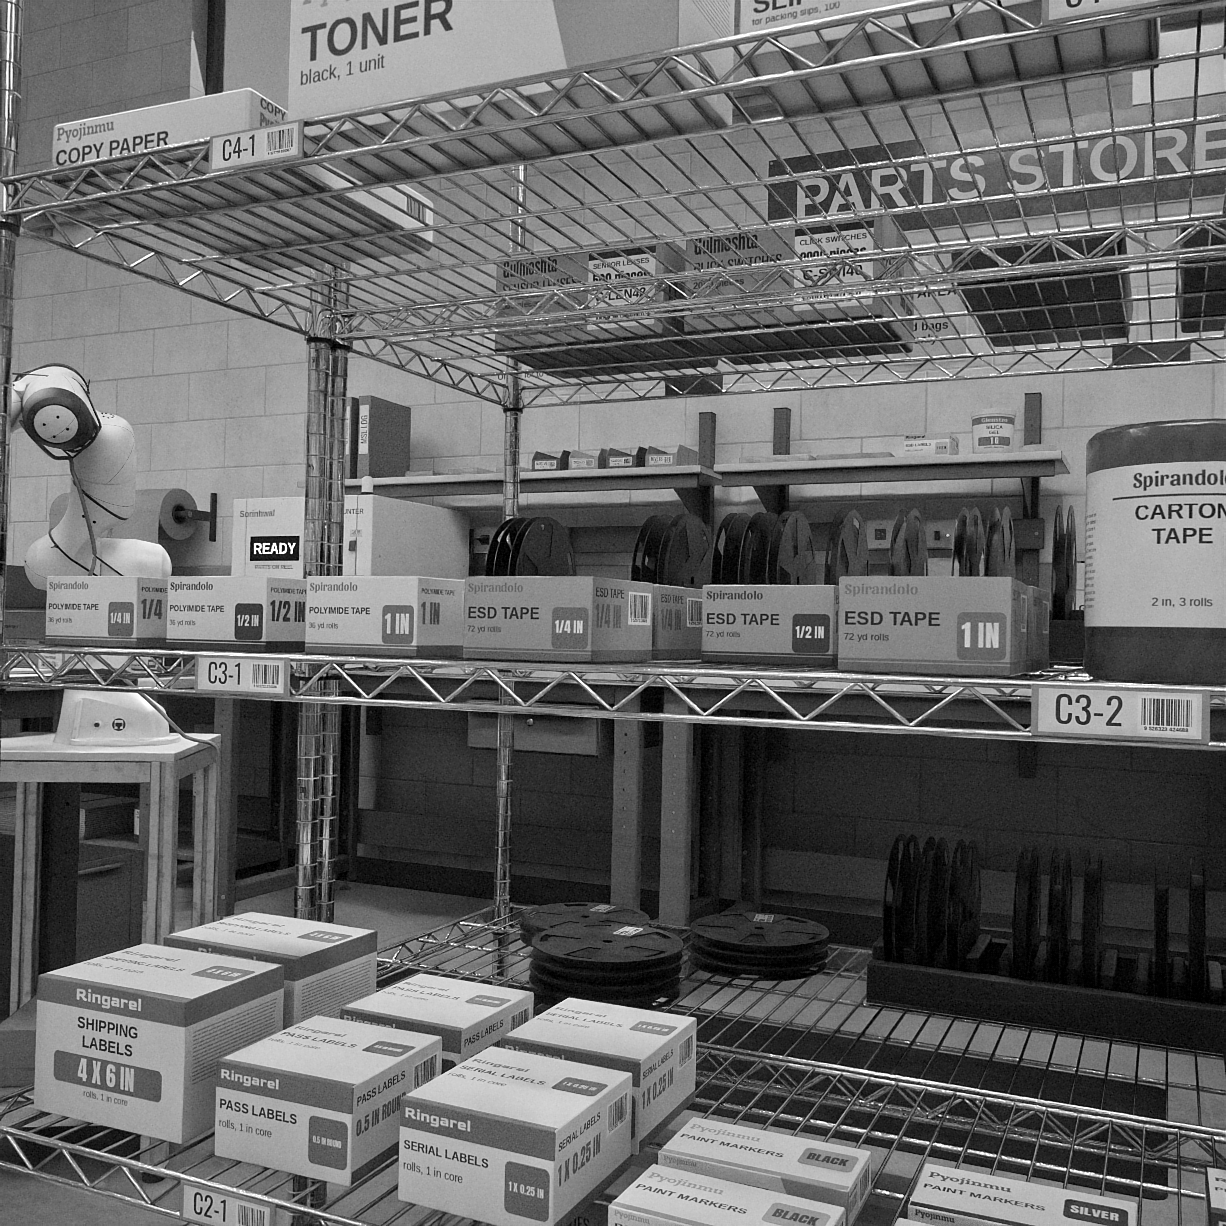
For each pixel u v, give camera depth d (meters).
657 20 0.819
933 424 3.816
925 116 3.851
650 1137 1.003
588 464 3.903
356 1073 0.943
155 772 2.137
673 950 1.396
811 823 3.944
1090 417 3.626
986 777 3.723
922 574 1.544
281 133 0.909
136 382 5.211
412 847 4.456
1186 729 0.647
